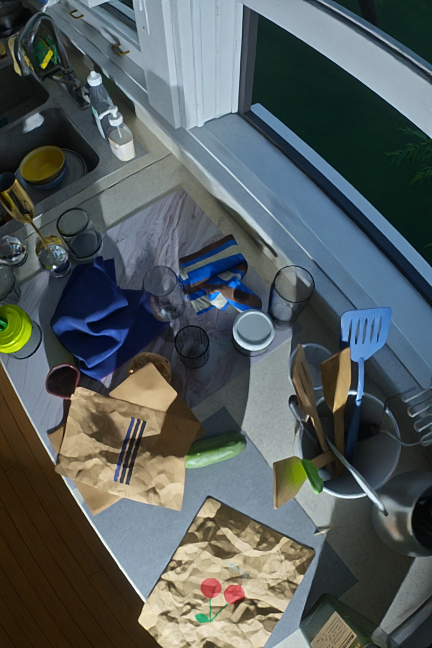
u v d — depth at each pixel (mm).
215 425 786
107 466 733
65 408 793
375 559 690
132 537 707
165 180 999
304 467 511
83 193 987
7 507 1532
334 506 729
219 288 834
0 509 1528
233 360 832
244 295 830
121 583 1438
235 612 656
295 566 687
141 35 748
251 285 892
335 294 764
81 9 1077
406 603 654
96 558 1472
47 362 827
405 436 776
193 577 680
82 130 1068
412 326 746
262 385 816
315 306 855
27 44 1177
